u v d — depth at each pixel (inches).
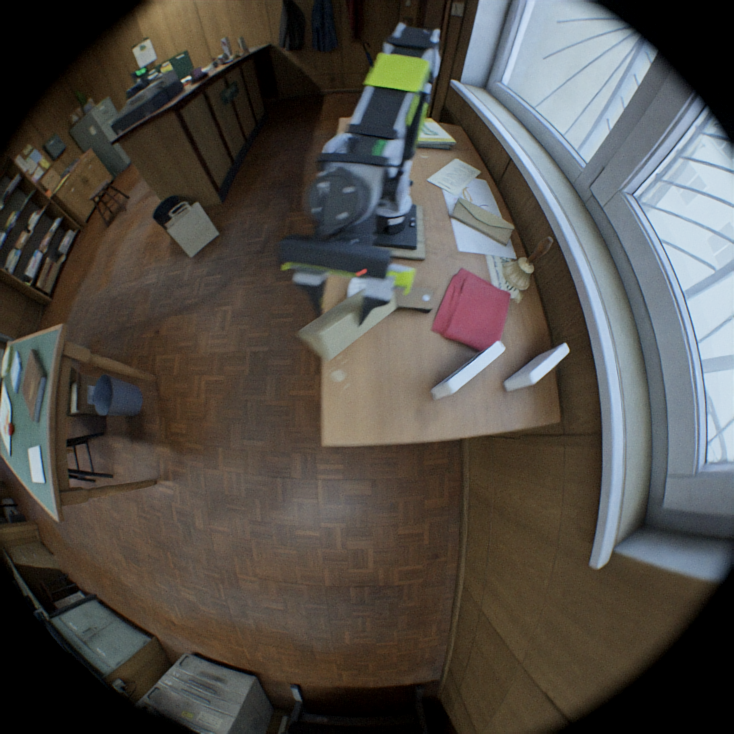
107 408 37.97
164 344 49.11
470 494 39.39
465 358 19.38
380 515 41.70
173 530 38.09
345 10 35.21
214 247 55.89
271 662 28.46
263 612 34.06
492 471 32.68
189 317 50.85
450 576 37.83
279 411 46.26
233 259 54.74
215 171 52.04
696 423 6.57
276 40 46.86
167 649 23.36
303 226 57.12
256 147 68.70
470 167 25.75
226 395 46.69
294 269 53.85
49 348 17.77
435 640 32.38
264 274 53.55
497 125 20.33
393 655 31.06
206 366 48.08
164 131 30.34
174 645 24.98
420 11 23.15
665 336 10.05
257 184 62.13
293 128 72.10
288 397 46.96
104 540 33.41
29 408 13.84
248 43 44.26
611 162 10.90
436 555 39.31
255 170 64.29
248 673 25.60
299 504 41.89
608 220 14.54
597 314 13.67
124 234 59.69
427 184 24.41
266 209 58.97
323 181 8.57
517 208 23.58
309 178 62.29
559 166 18.67
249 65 44.68
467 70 22.63
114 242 59.03
